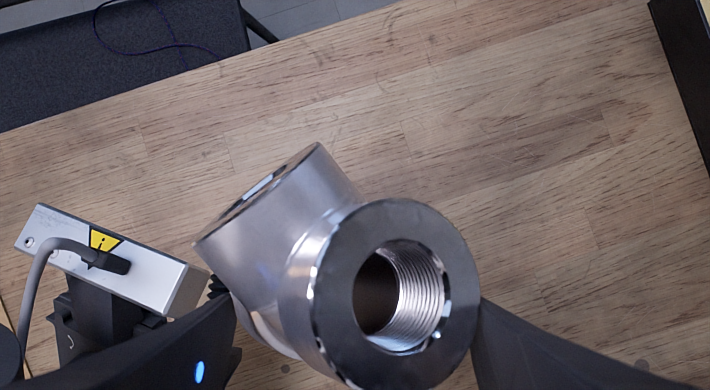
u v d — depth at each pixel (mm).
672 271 458
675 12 441
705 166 463
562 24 479
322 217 129
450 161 475
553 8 480
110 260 216
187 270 226
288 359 471
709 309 454
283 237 125
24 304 224
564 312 460
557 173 469
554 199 468
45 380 75
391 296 147
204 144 489
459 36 483
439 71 482
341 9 1266
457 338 124
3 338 186
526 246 466
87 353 270
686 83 454
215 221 145
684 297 456
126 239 235
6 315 485
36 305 487
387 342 127
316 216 128
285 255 126
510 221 469
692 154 464
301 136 485
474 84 479
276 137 486
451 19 485
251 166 485
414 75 483
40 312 486
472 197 472
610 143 469
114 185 491
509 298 464
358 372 112
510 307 463
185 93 494
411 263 134
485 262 467
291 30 1269
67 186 494
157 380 91
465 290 127
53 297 487
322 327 110
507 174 472
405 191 476
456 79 481
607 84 473
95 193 492
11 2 694
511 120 475
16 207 495
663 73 471
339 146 482
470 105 478
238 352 369
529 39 479
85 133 496
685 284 456
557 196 468
